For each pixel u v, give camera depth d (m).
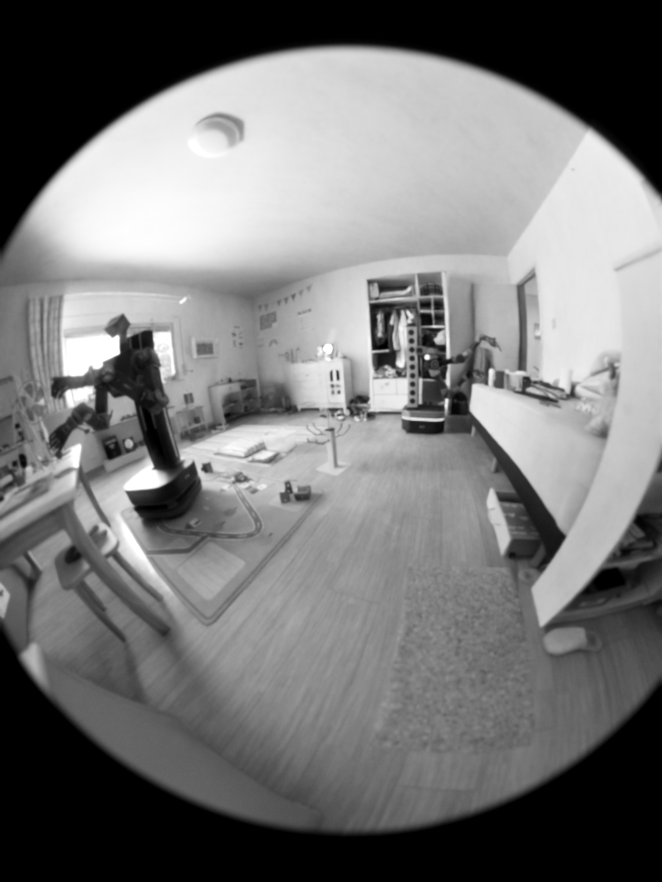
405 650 0.384
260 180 0.845
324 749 0.139
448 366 2.576
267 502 1.134
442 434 2.089
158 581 0.537
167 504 0.872
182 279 2.103
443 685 0.268
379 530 0.891
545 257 1.083
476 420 1.716
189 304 2.525
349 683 0.311
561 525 0.398
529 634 0.314
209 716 0.161
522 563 0.565
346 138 0.517
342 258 2.604
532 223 1.004
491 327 2.375
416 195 1.150
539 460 0.598
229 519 0.976
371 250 2.374
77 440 1.260
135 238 0.853
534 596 0.417
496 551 0.659
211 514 1.008
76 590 0.184
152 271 1.555
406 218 1.563
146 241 0.991
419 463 1.500
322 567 0.711
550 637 0.257
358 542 0.830
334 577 0.665
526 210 0.880
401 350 2.879
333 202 1.309
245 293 3.404
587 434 0.352
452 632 0.408
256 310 3.873
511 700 0.163
